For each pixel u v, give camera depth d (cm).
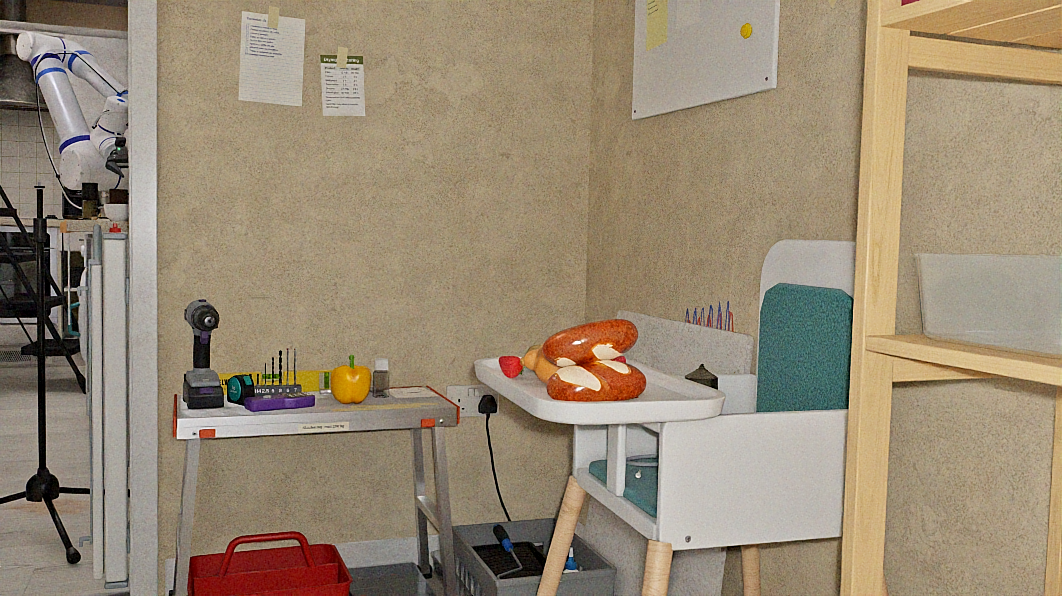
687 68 208.0
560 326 261.7
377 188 241.6
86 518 290.3
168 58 222.6
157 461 226.9
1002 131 129.5
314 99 234.7
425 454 251.0
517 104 252.9
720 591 186.3
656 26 221.5
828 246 141.6
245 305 232.5
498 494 253.2
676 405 117.4
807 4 169.9
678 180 214.2
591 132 259.9
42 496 274.6
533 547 228.3
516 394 125.1
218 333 230.8
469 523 256.6
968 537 135.1
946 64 103.5
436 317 249.4
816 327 142.4
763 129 182.8
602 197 253.1
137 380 223.9
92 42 603.0
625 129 239.9
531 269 257.6
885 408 103.7
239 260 231.3
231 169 229.1
